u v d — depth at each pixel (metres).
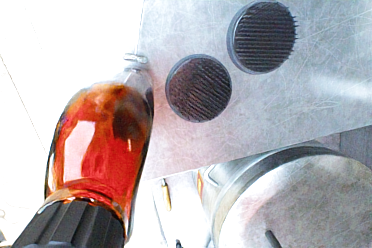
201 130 0.278
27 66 0.984
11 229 1.233
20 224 1.230
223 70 0.244
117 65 0.240
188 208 0.776
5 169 1.120
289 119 0.289
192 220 0.795
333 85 0.282
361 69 0.280
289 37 0.242
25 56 0.971
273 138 0.295
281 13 0.228
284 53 0.247
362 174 0.376
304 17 0.250
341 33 0.262
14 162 1.115
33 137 1.088
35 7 0.213
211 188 0.467
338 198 0.376
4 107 1.026
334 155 0.363
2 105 1.022
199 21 0.237
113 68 0.240
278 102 0.279
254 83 0.267
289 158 0.363
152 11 0.228
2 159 1.102
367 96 0.294
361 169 0.375
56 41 0.225
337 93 0.287
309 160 0.356
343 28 0.260
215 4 0.234
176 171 0.291
